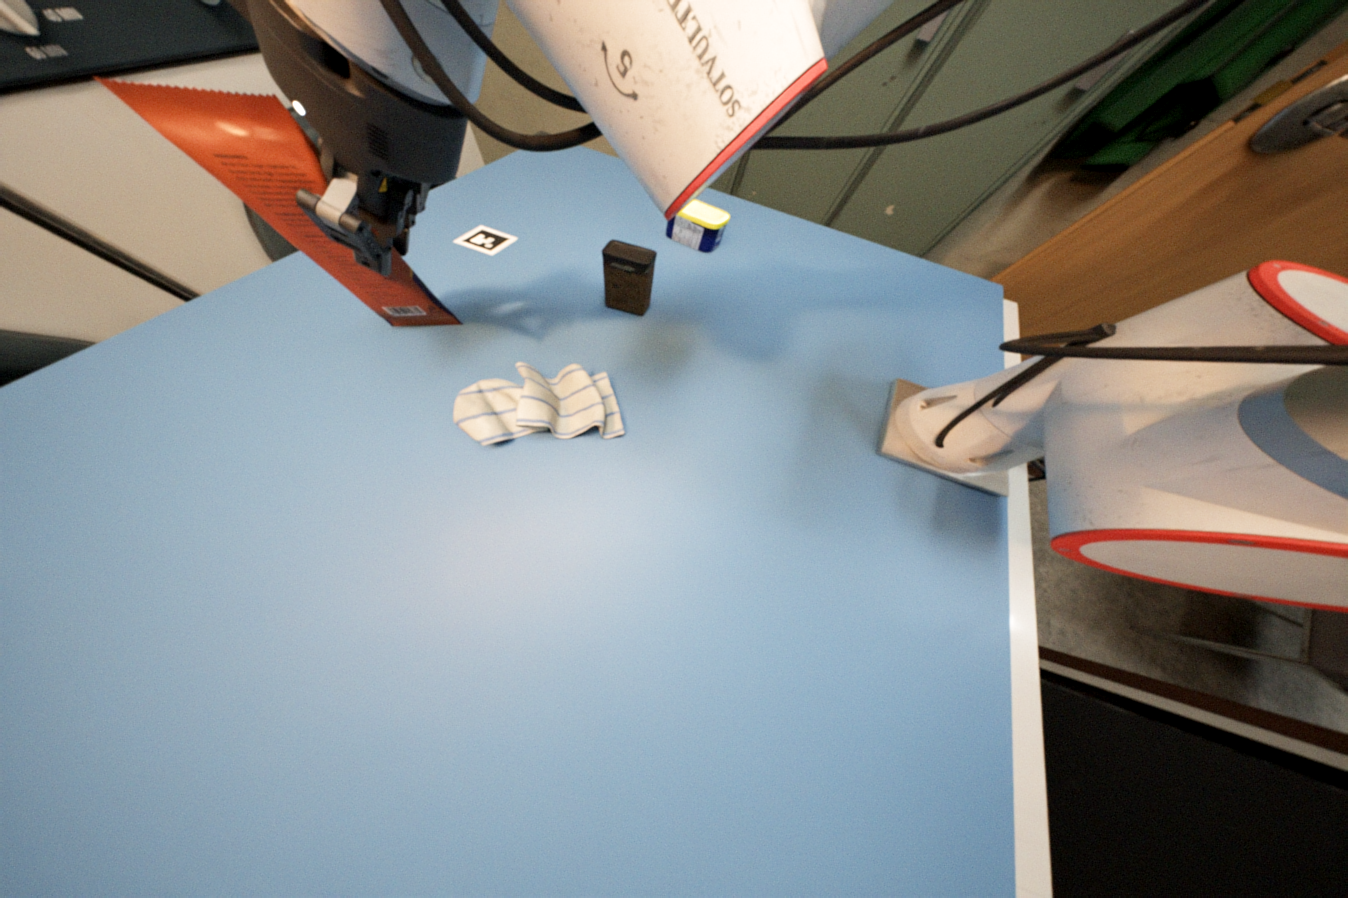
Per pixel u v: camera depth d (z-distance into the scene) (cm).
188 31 31.8
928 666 25.2
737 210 53.6
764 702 22.7
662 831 19.1
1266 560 13.2
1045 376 23.9
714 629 24.4
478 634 22.3
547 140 14.4
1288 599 15.3
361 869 16.9
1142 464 15.6
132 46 29.9
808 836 19.8
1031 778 23.0
